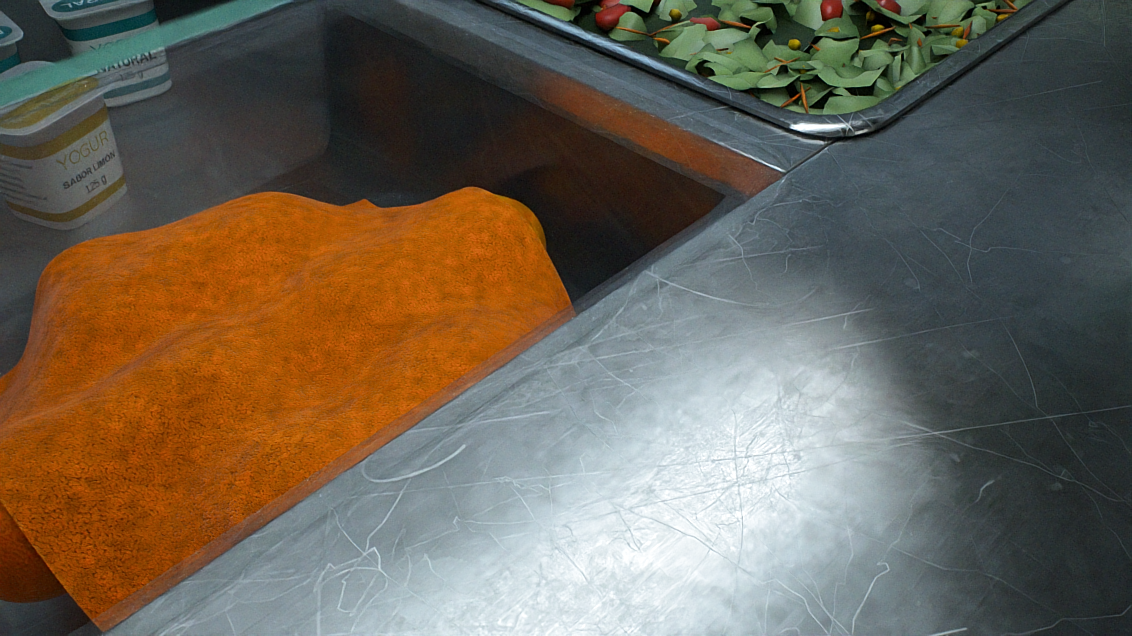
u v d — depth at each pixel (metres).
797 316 0.317
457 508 0.264
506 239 0.438
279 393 0.376
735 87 0.509
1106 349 0.302
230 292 0.428
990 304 0.319
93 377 0.393
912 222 0.353
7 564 0.333
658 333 0.313
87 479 0.344
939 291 0.324
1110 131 0.394
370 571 0.250
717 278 0.333
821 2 0.583
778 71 0.529
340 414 0.360
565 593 0.243
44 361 0.403
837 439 0.278
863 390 0.292
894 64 0.528
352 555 0.254
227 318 0.412
